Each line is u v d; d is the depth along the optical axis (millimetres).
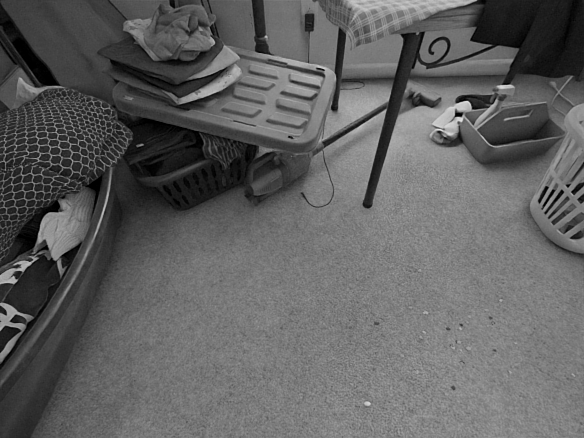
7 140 749
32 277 799
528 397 914
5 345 731
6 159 730
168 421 897
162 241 1258
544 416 887
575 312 1055
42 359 799
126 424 896
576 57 793
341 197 1373
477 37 771
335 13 862
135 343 1026
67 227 887
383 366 968
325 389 934
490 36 770
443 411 896
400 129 1638
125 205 1374
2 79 1142
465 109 1646
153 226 1303
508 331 1023
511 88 1363
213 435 875
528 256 1182
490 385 933
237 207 1353
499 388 928
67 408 923
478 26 758
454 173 1443
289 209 1340
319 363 976
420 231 1258
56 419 908
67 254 907
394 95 925
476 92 1816
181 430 883
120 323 1066
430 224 1278
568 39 767
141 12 1675
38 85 1345
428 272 1151
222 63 1132
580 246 1141
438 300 1088
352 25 729
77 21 1365
